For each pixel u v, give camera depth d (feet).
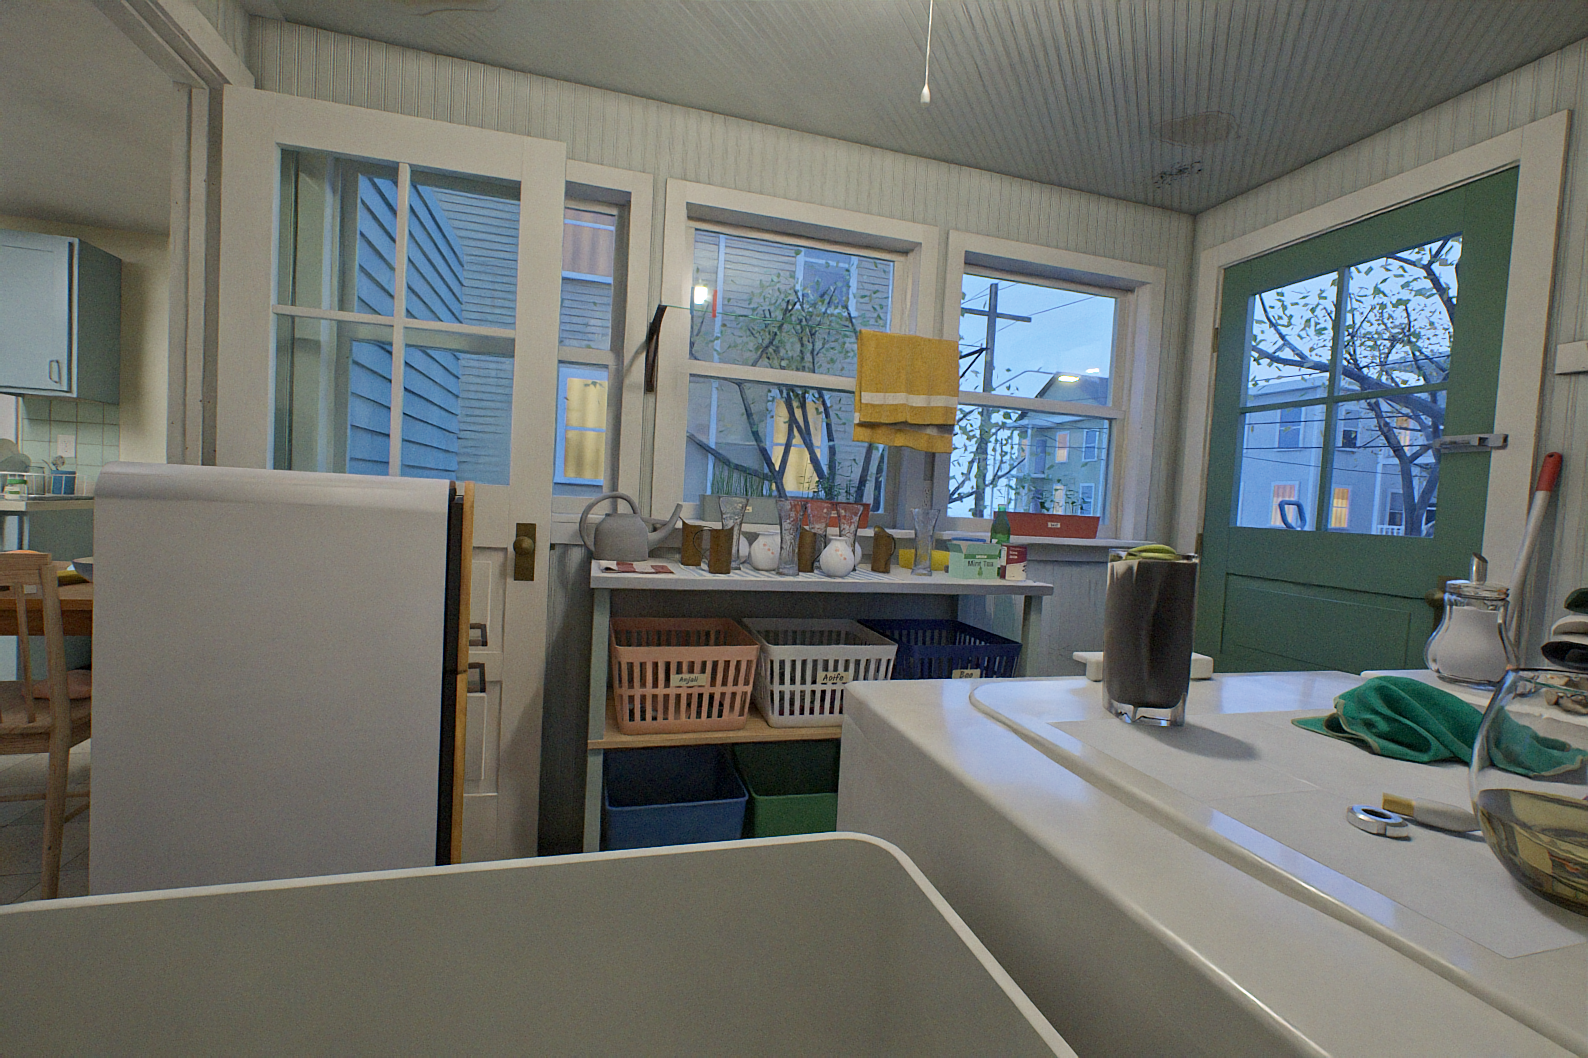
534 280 6.046
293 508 3.888
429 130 5.785
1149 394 8.502
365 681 4.091
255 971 1.272
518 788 6.245
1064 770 1.566
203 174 5.493
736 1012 1.524
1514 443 5.468
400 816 4.214
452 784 4.345
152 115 7.566
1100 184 7.930
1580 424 5.148
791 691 6.542
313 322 6.005
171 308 5.516
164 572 3.665
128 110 7.488
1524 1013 0.828
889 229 7.437
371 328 6.355
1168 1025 0.956
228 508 3.764
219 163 5.550
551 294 6.086
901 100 6.505
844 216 7.288
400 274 5.801
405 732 4.197
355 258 6.385
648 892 1.473
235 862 3.876
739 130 6.978
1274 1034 0.812
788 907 1.560
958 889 1.499
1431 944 0.945
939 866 1.583
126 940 1.219
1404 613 6.237
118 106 7.415
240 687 3.836
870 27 5.533
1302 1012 0.826
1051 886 1.205
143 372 11.551
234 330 5.523
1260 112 6.378
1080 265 8.125
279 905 1.284
